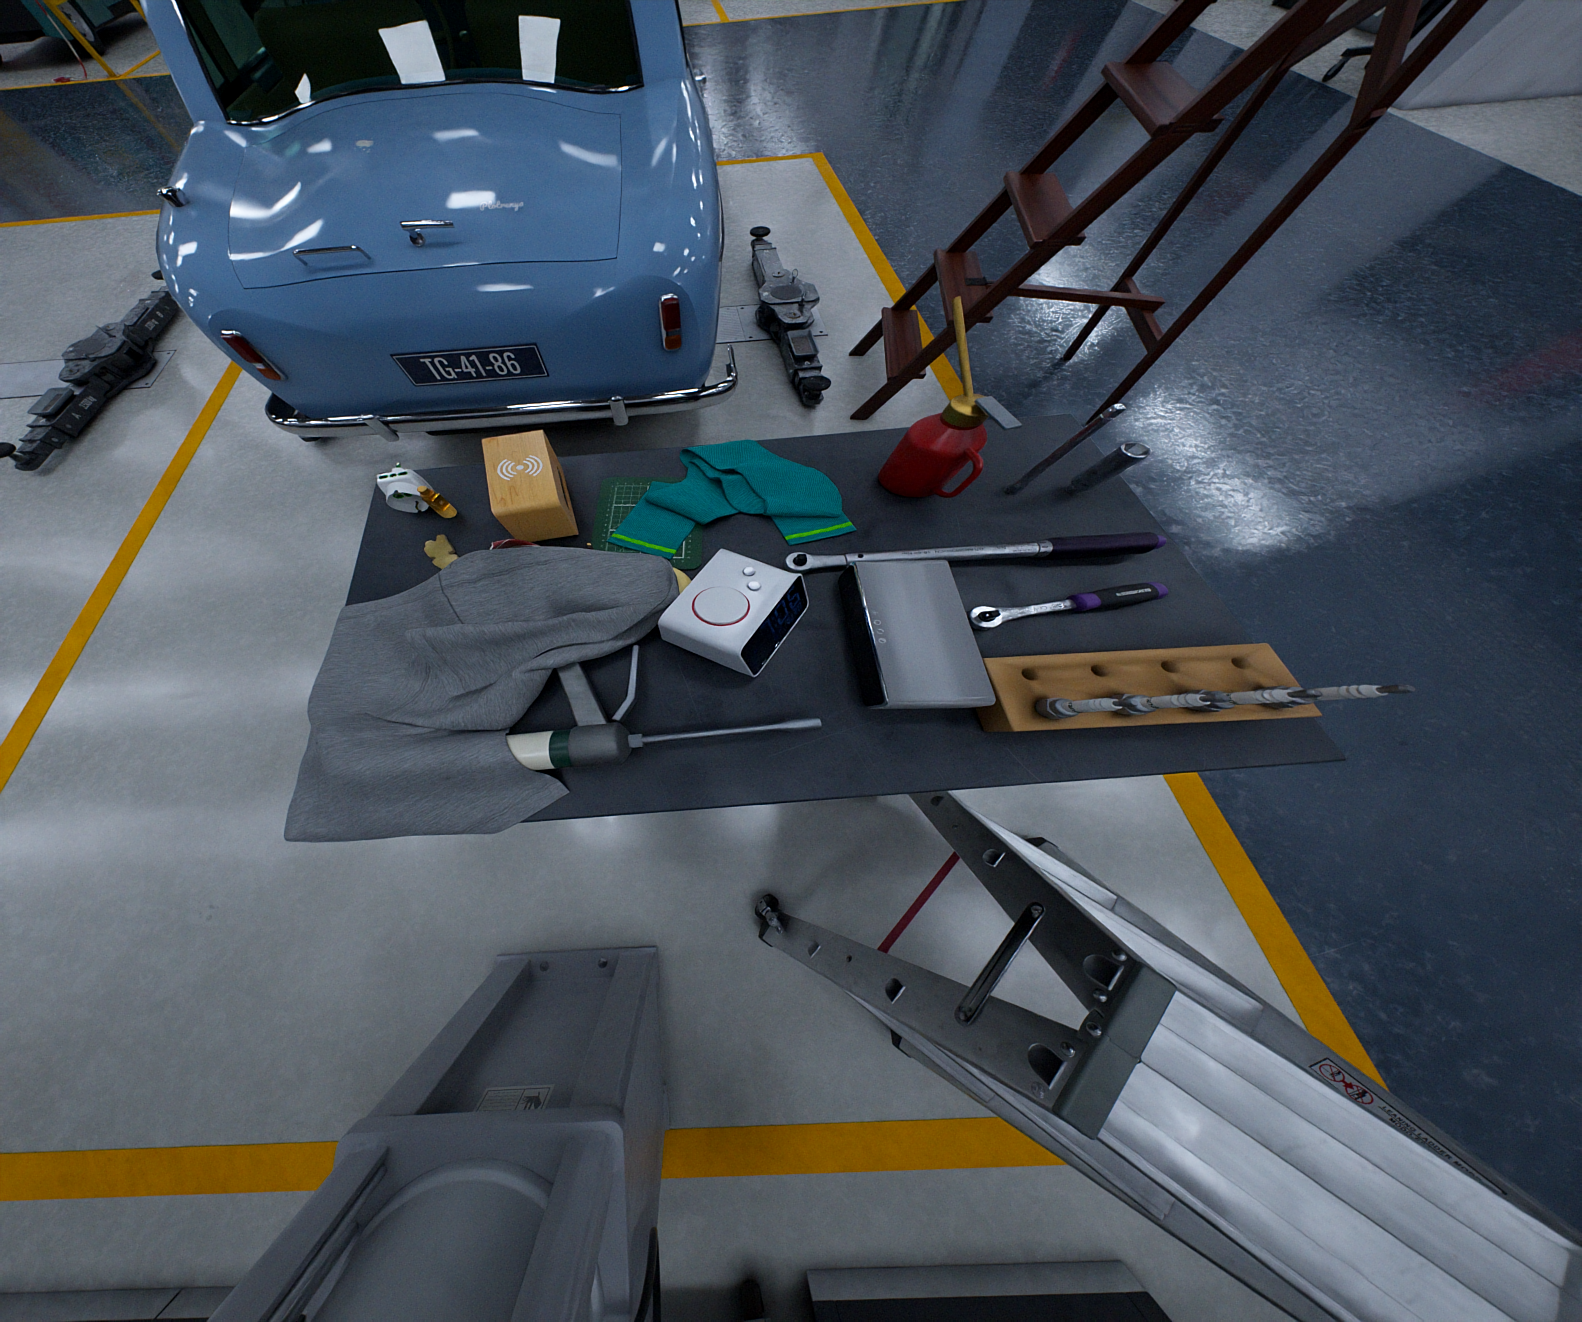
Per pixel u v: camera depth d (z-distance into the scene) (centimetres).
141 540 168.4
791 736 35.9
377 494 50.5
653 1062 84.4
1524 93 278.8
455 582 36.2
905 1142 86.8
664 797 34.3
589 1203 47.8
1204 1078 37.9
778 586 33.4
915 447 40.4
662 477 49.1
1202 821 109.1
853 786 34.0
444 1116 58.9
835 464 49.1
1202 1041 38.9
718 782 34.6
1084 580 41.1
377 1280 44.2
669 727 36.7
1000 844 66.6
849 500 46.7
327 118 99.0
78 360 204.0
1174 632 38.3
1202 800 111.2
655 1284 60.0
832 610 40.9
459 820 33.7
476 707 34.7
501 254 93.4
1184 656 33.8
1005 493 46.1
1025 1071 40.5
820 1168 85.8
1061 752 34.4
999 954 51.6
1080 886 81.3
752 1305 75.0
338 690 38.8
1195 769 33.4
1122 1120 37.0
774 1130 88.4
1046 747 34.6
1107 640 38.3
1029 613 38.6
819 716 36.5
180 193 95.7
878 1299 75.2
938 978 55.5
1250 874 103.8
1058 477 46.7
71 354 205.1
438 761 31.7
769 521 46.0
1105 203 105.6
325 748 31.9
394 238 92.5
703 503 45.5
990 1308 73.3
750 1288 77.4
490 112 96.4
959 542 43.6
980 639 38.9
